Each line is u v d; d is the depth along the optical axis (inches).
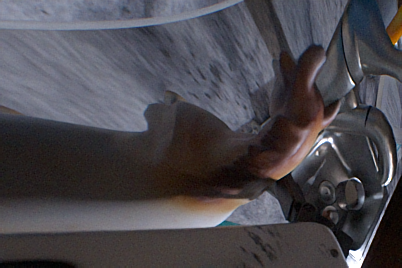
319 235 2.43
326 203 21.41
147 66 6.44
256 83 8.58
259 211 9.14
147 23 6.50
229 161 2.39
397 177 29.32
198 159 2.44
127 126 6.16
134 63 6.30
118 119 6.08
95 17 5.92
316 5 11.16
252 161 2.20
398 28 14.83
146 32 6.50
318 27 11.33
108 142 2.49
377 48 6.80
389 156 10.17
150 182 2.52
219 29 7.69
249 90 8.35
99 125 5.92
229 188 2.55
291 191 3.25
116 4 5.96
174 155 2.39
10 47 5.43
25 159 2.29
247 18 8.40
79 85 5.80
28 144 2.31
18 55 5.46
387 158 10.31
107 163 2.44
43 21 5.60
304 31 10.56
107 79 6.02
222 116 7.62
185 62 6.97
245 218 8.62
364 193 24.55
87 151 2.41
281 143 2.10
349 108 8.95
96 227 2.52
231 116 7.84
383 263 88.10
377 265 90.65
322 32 11.59
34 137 2.33
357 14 6.46
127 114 6.17
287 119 1.97
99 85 5.95
